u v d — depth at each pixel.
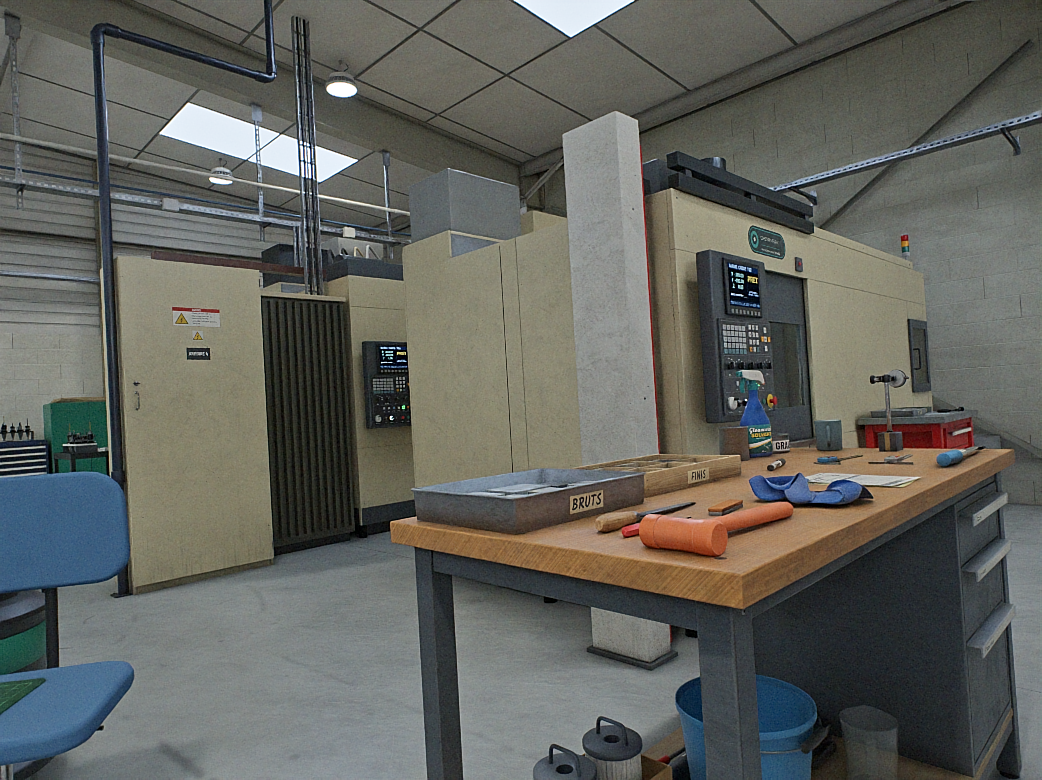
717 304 2.971
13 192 8.575
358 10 6.059
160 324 4.559
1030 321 5.644
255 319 5.023
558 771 1.186
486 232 4.522
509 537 1.023
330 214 11.438
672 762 1.539
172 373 4.595
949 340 6.071
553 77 7.153
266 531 4.994
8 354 8.450
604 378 2.832
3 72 7.059
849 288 4.529
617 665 2.756
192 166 9.478
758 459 1.976
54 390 8.769
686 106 7.473
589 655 2.882
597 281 2.844
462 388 4.119
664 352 3.069
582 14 6.114
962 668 1.509
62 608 4.148
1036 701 2.246
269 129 8.350
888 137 6.381
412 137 8.108
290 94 7.019
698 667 2.688
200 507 4.676
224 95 6.582
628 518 1.052
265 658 3.073
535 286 3.646
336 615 3.672
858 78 6.557
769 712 1.478
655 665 2.700
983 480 1.729
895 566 1.602
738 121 7.463
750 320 3.185
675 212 3.030
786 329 6.053
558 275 3.523
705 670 0.809
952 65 5.993
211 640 3.372
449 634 1.225
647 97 7.561
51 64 6.936
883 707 1.630
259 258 10.737
